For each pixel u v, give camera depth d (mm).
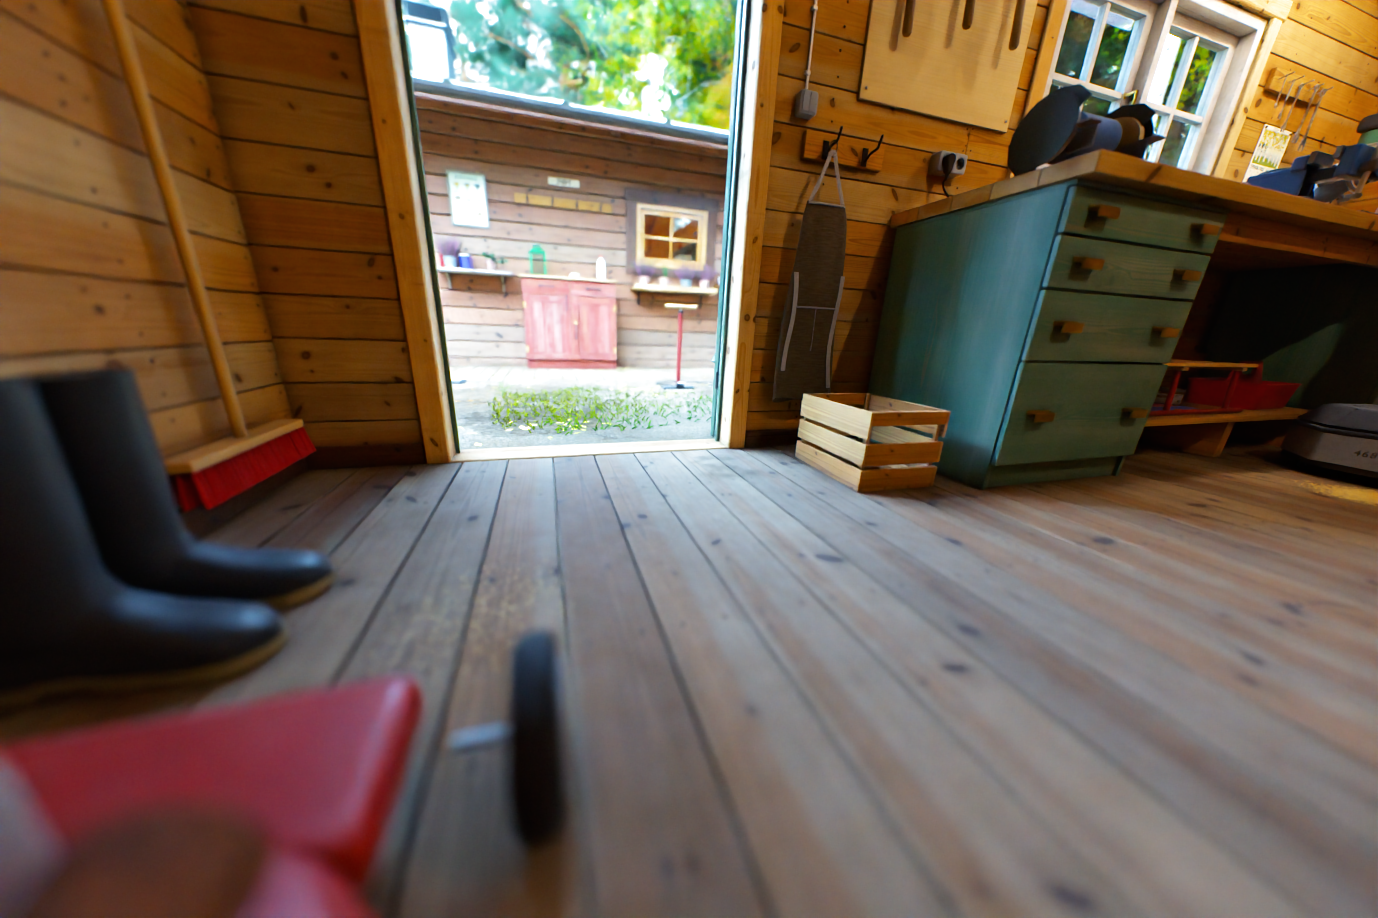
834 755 462
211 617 538
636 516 1030
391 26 1033
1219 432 1758
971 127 1546
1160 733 502
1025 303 1151
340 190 1094
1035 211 1115
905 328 1537
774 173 1395
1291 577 859
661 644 615
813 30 1289
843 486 1284
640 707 512
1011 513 1129
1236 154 1972
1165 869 372
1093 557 912
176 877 166
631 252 4514
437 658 574
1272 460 1773
